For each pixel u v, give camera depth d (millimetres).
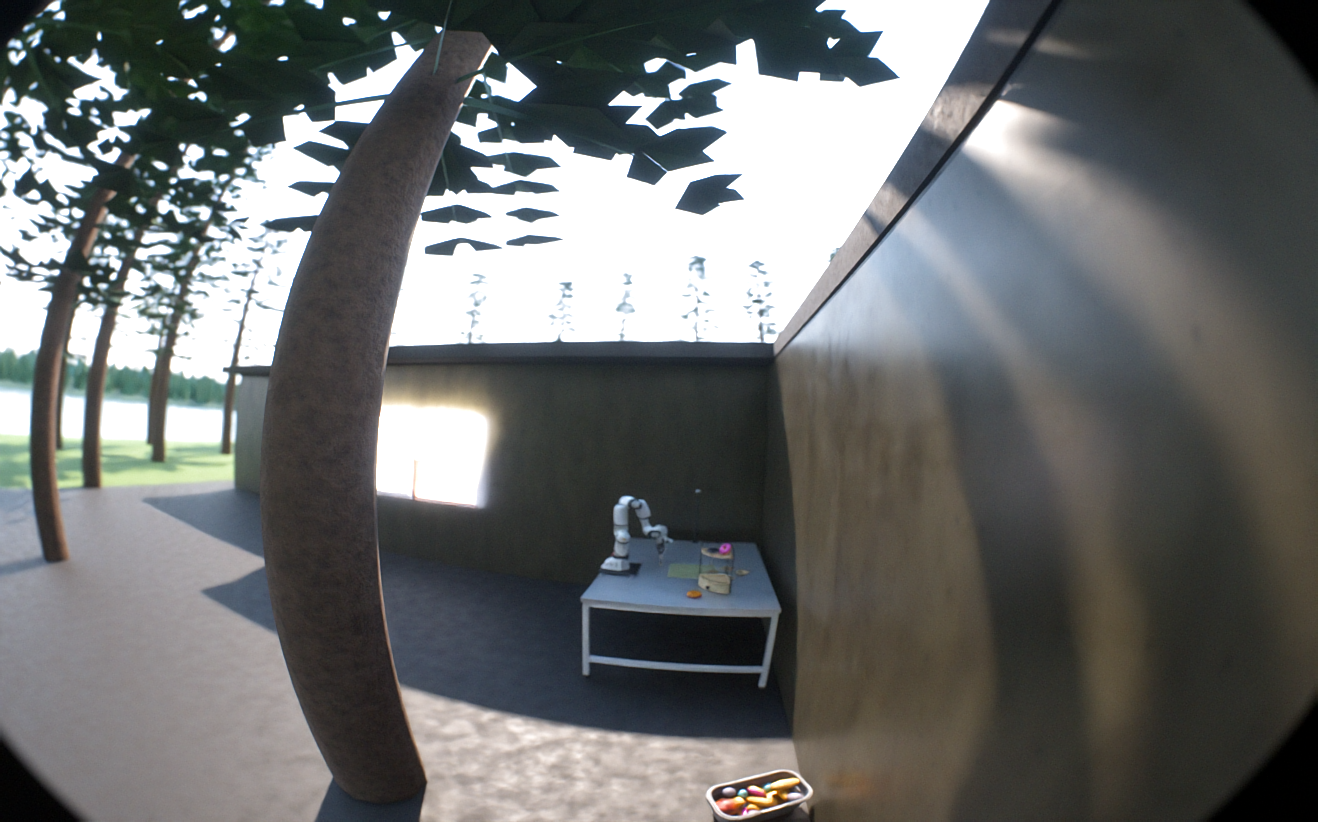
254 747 952
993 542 718
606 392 4792
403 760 1093
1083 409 508
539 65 1418
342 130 1716
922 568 1011
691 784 1363
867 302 1609
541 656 2792
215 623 2037
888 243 1339
